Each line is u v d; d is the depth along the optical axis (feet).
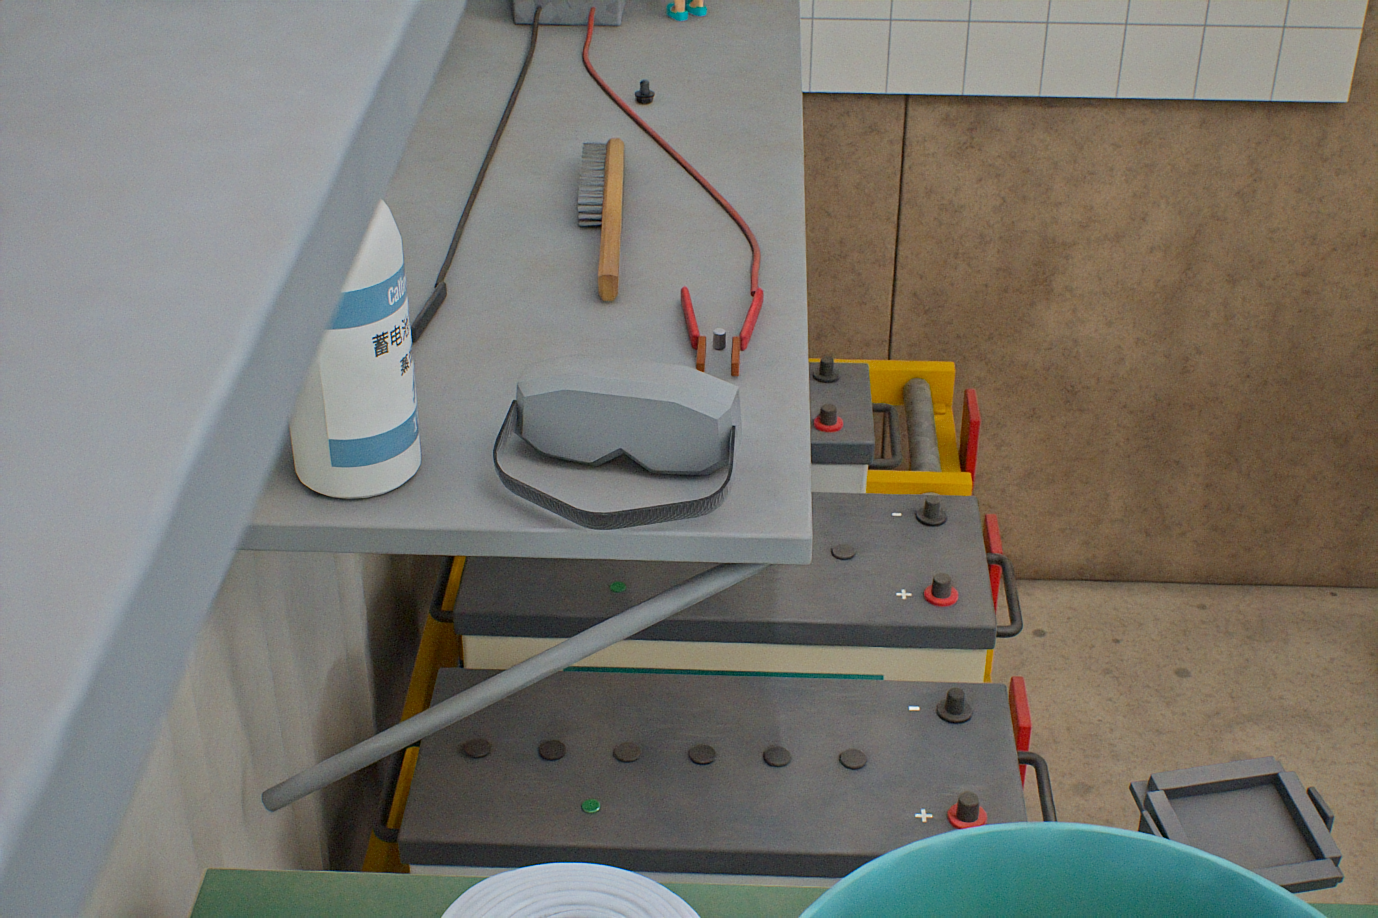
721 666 5.851
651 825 4.979
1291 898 2.834
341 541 4.187
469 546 4.182
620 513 4.088
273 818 5.013
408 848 4.947
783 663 5.835
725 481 4.152
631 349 4.832
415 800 5.054
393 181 5.693
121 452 0.642
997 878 2.997
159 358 0.697
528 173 5.747
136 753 0.589
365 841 6.242
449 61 6.535
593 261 5.250
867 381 6.973
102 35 0.982
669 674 5.508
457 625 5.785
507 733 5.284
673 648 5.819
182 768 4.165
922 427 8.008
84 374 0.687
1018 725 6.229
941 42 7.920
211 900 3.878
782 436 4.481
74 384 0.681
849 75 8.014
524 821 4.989
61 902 0.528
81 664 0.548
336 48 0.967
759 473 4.345
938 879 2.964
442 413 4.561
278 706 5.023
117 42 0.973
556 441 4.320
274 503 4.231
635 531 4.149
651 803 5.049
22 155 0.852
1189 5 7.794
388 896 3.890
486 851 4.942
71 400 0.671
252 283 0.748
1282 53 7.891
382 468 4.211
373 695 6.068
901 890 2.937
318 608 5.477
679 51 6.629
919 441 7.923
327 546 4.196
